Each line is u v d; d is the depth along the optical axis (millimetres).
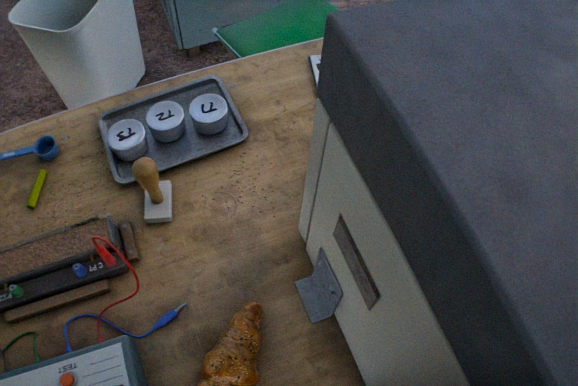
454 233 239
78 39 1316
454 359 284
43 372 494
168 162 686
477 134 258
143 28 1972
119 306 582
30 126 720
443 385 309
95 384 483
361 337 480
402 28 299
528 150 253
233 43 1298
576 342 200
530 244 225
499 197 238
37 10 1421
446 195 239
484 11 313
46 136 681
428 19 305
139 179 563
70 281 572
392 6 310
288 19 1367
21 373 494
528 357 202
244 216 647
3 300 556
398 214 301
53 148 670
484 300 228
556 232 228
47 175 675
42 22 1464
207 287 597
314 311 577
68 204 652
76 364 500
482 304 231
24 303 566
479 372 253
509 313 210
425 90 273
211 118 680
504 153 252
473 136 257
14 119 1727
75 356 507
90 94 1551
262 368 549
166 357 553
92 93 1547
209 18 1718
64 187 665
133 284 597
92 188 665
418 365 345
